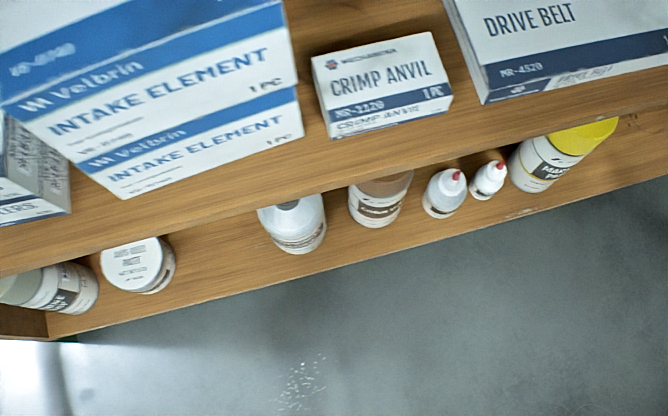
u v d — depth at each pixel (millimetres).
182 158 326
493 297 829
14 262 345
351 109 335
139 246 664
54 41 214
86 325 700
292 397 801
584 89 366
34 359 816
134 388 806
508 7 357
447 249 847
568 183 733
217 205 352
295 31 379
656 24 353
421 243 721
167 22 214
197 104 272
